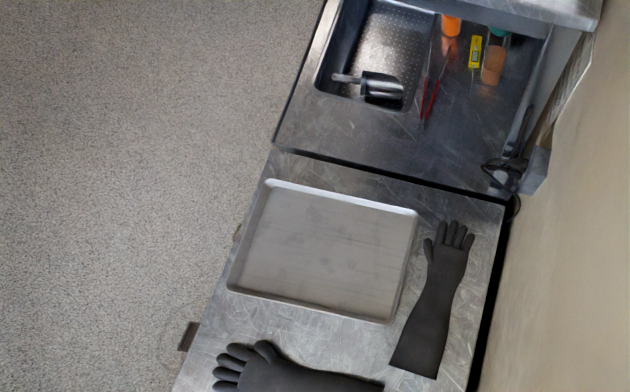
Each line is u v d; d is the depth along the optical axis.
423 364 0.791
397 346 0.806
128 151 1.805
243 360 0.775
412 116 0.958
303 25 2.034
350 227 0.878
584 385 0.293
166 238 1.722
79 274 1.665
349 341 0.820
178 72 1.917
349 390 0.769
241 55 1.965
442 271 0.840
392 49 1.114
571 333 0.348
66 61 1.886
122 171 1.781
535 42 1.037
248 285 0.832
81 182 1.757
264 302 0.827
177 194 1.772
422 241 0.883
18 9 1.927
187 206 1.762
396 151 0.932
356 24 1.112
